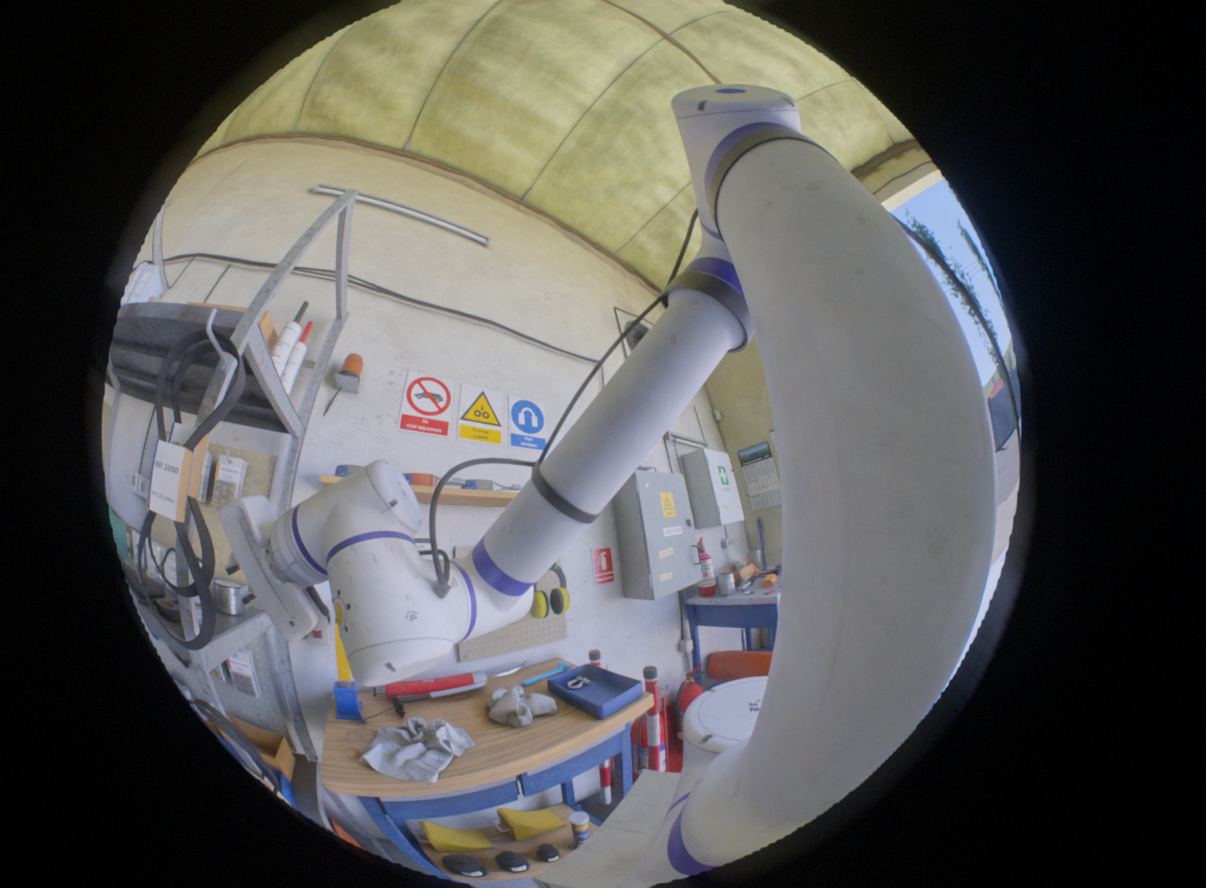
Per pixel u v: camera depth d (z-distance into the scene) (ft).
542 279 5.929
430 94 3.448
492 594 0.896
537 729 1.488
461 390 3.697
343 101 2.551
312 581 0.731
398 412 3.079
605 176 6.122
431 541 0.755
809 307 0.268
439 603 0.728
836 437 0.229
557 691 2.002
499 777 0.978
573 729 1.471
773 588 3.742
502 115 4.248
